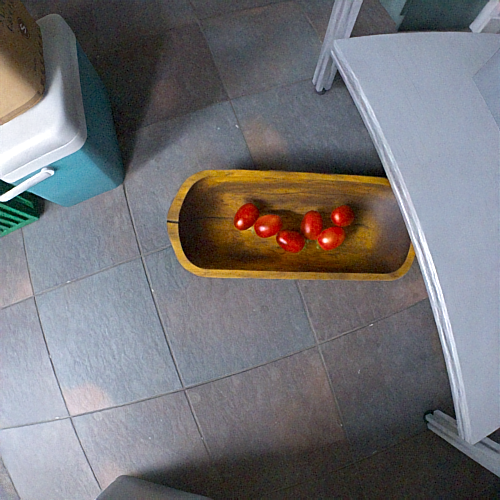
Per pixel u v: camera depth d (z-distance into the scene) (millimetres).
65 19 907
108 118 783
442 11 787
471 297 539
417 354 751
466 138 582
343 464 717
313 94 845
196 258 710
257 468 719
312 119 834
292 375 750
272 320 769
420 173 571
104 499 575
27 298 780
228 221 770
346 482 709
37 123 490
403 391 740
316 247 750
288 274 681
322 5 894
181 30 882
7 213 685
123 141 832
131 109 845
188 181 709
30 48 443
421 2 740
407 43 614
